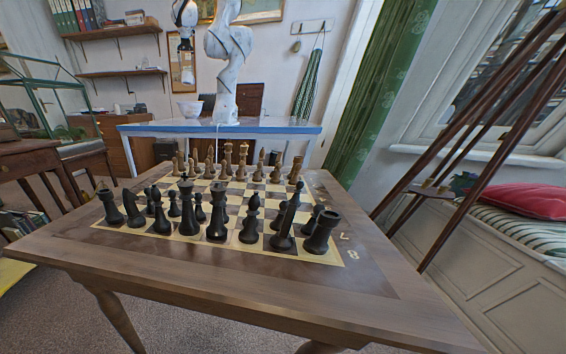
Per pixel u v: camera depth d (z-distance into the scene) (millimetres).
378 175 1372
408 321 175
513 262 716
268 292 204
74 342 860
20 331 906
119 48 2368
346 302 192
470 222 883
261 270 231
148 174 566
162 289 218
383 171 1342
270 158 2501
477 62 961
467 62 978
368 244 271
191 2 1111
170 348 833
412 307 186
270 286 210
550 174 902
